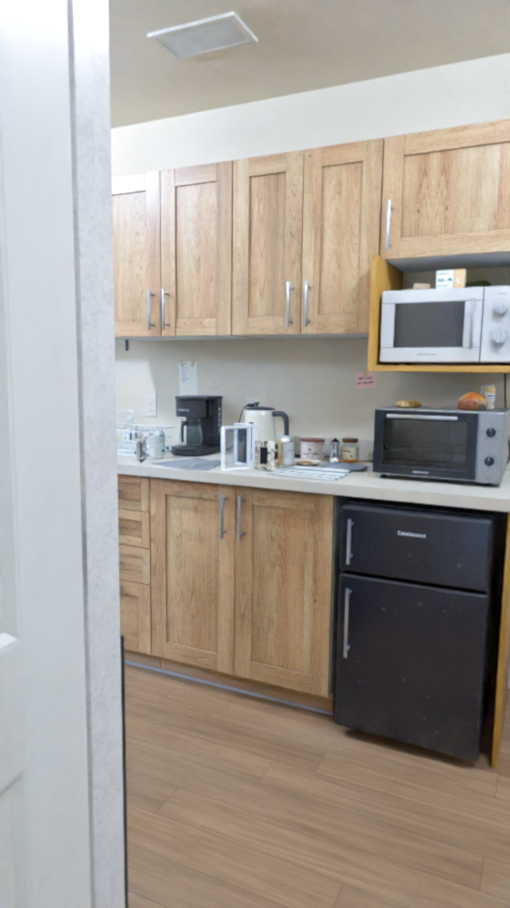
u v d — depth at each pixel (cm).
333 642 226.8
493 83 231.4
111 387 80.9
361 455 267.6
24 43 58.5
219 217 249.8
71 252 66.6
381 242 223.9
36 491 63.7
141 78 251.2
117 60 236.9
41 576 65.2
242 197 244.6
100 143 75.9
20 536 61.9
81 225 72.2
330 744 214.6
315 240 234.2
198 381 299.7
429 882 157.2
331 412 273.0
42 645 66.0
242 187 244.1
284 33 216.6
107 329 79.4
